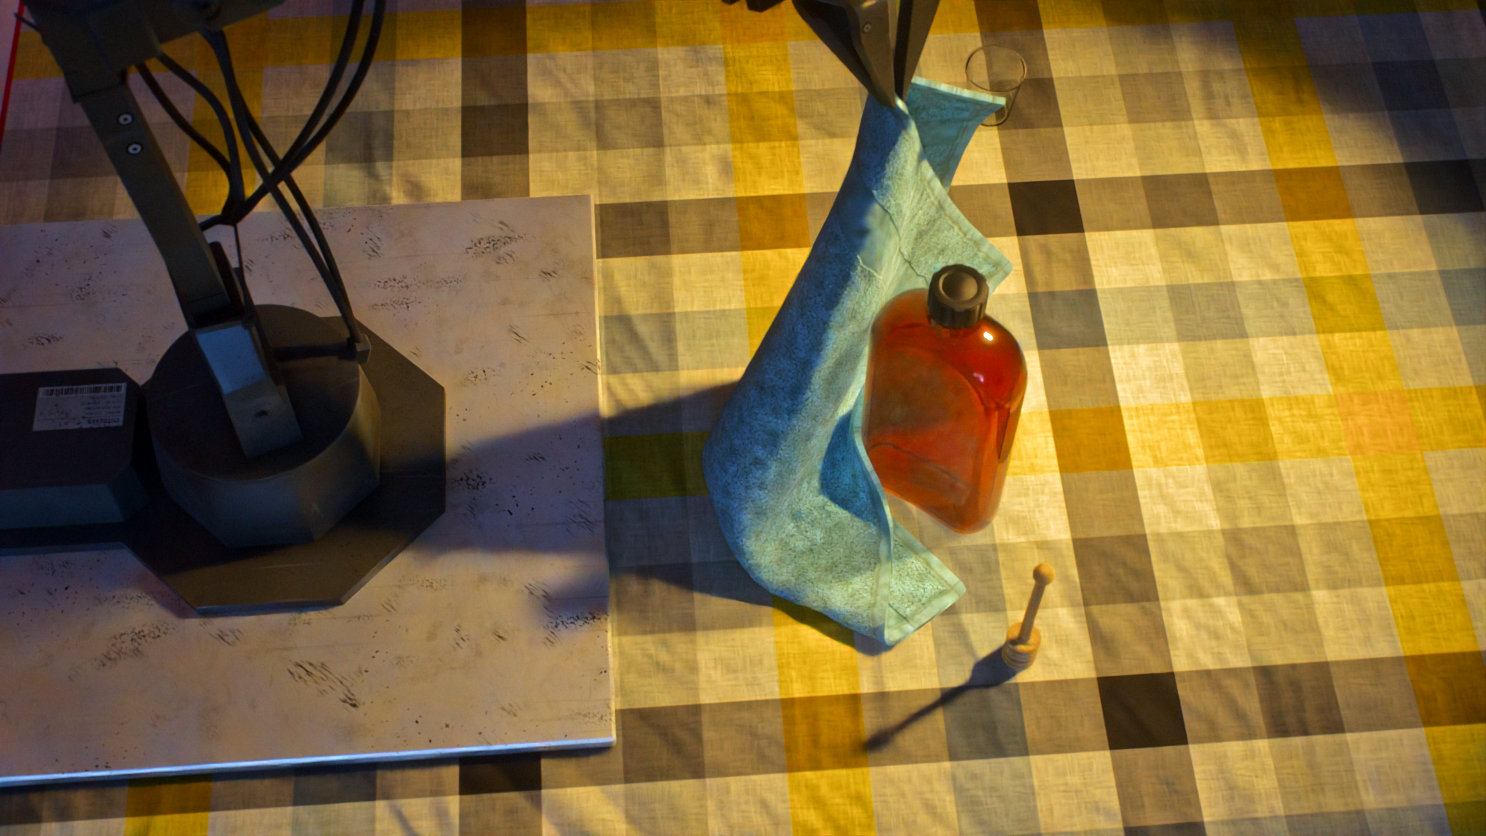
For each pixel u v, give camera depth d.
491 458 1.236
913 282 1.207
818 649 1.182
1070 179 1.374
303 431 1.149
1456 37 1.450
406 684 1.155
